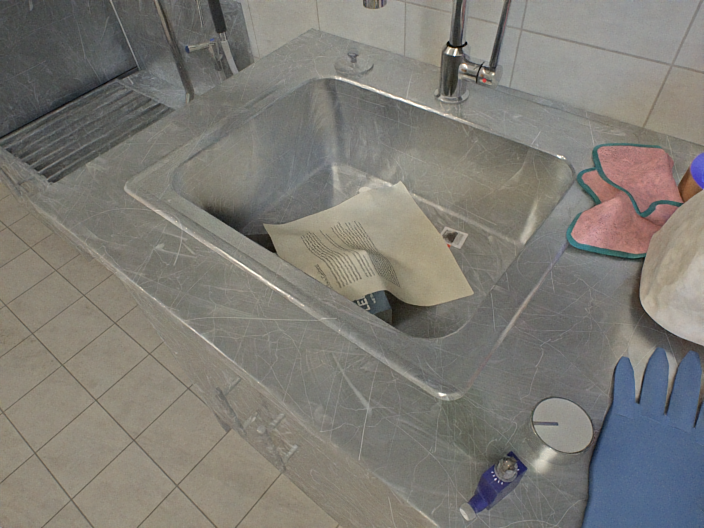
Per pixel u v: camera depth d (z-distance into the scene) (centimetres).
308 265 71.9
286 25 100.1
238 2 104.3
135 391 149.4
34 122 134.0
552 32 67.5
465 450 41.5
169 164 70.5
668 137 65.9
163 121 78.4
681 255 42.9
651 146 64.0
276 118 81.0
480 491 37.7
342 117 87.6
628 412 42.0
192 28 119.9
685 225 44.0
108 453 137.5
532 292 51.0
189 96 132.4
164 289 55.7
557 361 46.1
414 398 44.9
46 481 133.8
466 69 69.9
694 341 44.4
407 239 80.3
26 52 129.0
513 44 72.1
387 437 42.8
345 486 74.1
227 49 110.1
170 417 143.0
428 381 45.4
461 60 69.8
